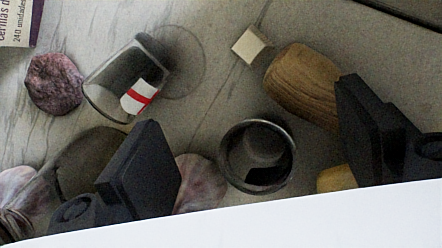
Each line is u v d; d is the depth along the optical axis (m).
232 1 0.239
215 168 0.247
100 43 0.275
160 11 0.255
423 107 0.222
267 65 0.243
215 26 0.247
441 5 0.223
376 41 0.220
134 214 0.089
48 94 0.284
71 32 0.280
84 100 0.291
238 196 0.272
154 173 0.105
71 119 0.300
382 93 0.227
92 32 0.275
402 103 0.225
